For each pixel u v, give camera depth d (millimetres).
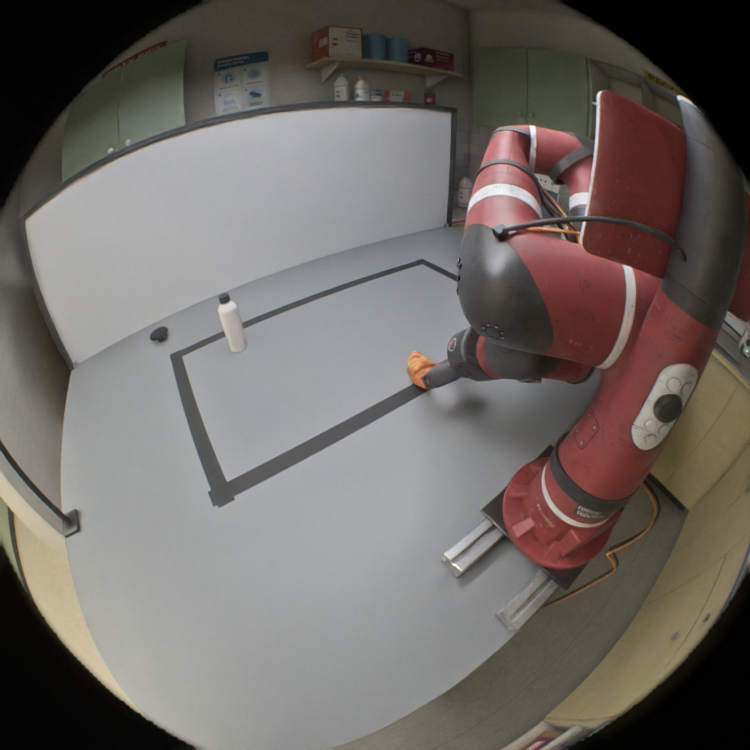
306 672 332
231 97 1132
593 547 405
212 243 1004
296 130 927
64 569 942
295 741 226
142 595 379
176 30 549
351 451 634
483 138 1997
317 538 503
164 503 527
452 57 1363
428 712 752
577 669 778
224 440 648
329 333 916
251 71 1079
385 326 935
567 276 280
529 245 298
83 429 645
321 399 735
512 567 451
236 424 681
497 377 515
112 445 618
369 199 1281
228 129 789
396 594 433
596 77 888
